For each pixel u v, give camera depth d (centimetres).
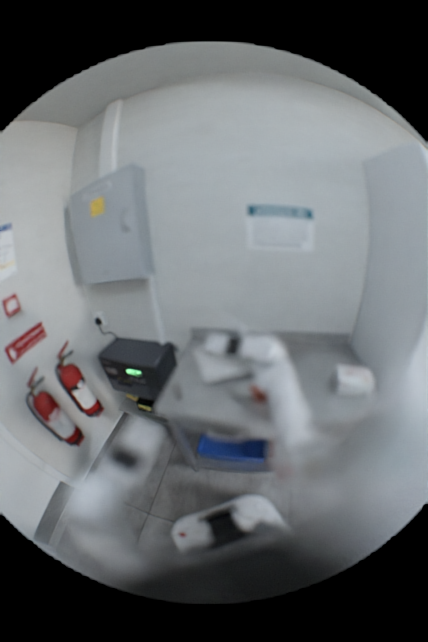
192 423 60.2
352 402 46.8
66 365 76.6
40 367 65.9
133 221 63.9
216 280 81.5
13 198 30.0
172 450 115.4
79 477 69.8
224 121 42.3
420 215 17.0
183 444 72.1
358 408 43.6
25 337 57.0
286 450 28.1
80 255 76.5
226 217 67.1
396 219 30.8
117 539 8.8
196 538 35.7
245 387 63.3
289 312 81.0
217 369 70.0
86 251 74.7
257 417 50.8
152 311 97.0
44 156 33.2
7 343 45.2
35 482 34.6
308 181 50.6
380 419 8.7
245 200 61.8
